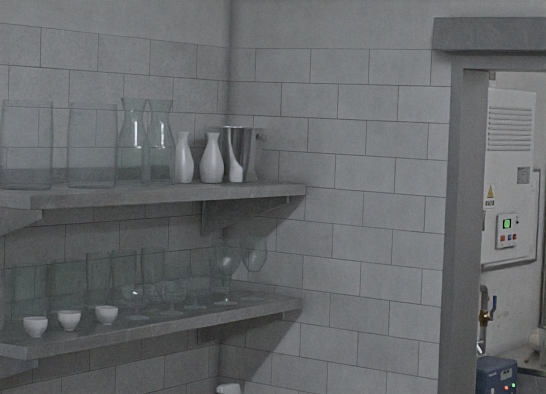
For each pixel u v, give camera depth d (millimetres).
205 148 3654
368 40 3459
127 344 3423
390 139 3430
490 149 4690
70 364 3243
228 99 3727
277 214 3642
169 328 3082
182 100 3552
